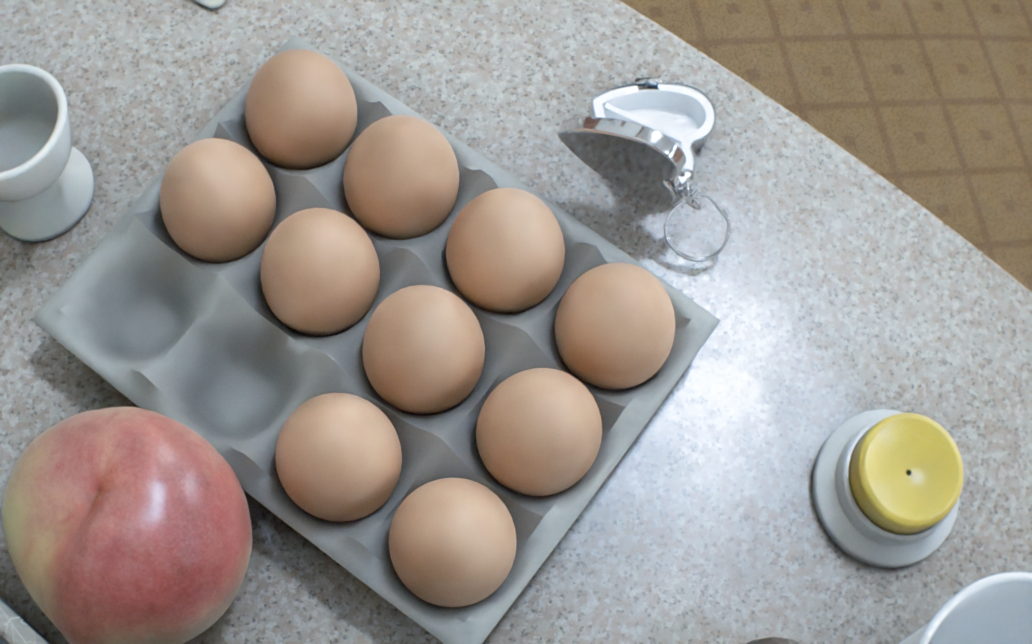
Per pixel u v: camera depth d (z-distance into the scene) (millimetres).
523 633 444
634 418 440
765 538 454
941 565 450
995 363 473
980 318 478
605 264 433
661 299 423
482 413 428
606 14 516
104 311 466
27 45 513
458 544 393
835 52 1490
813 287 481
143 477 384
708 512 456
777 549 452
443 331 414
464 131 500
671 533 454
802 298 480
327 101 446
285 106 443
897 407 468
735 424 466
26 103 459
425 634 444
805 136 501
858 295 481
